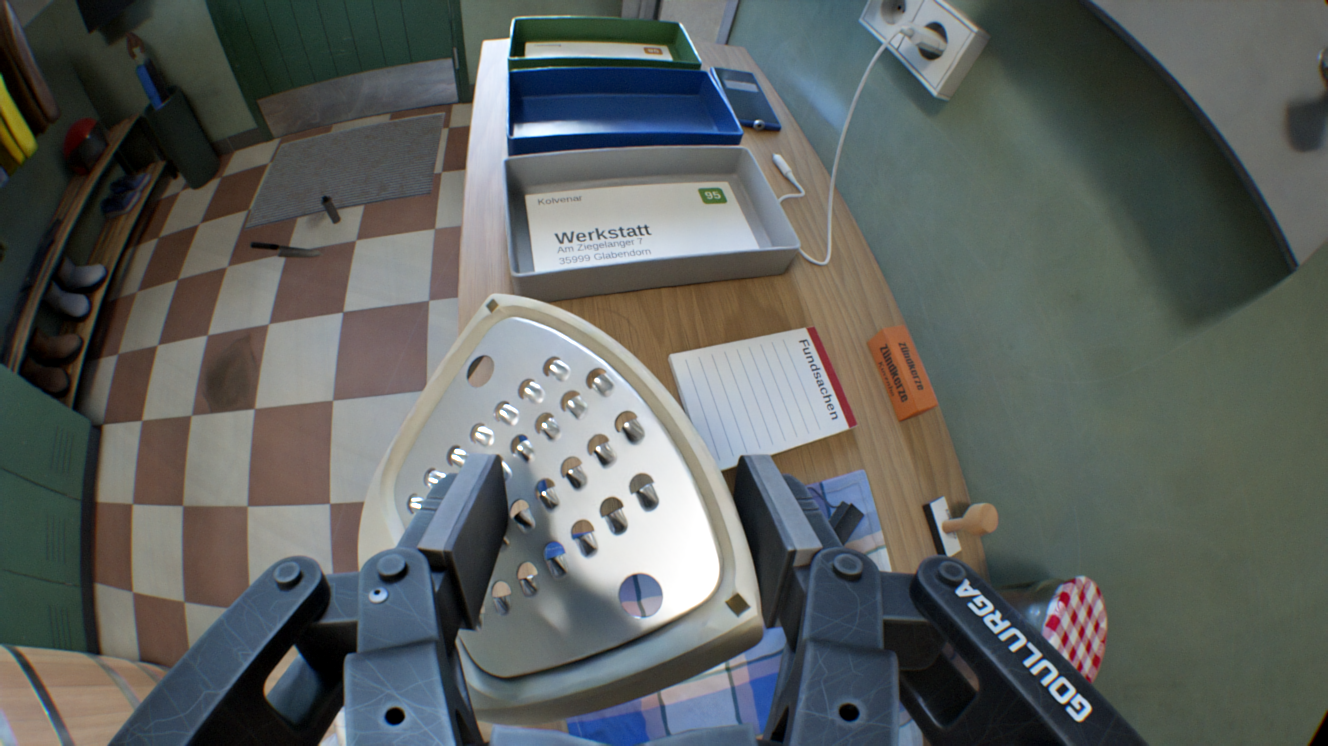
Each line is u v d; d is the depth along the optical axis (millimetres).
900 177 409
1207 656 86
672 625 88
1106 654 180
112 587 639
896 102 386
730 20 681
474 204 413
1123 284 196
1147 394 182
